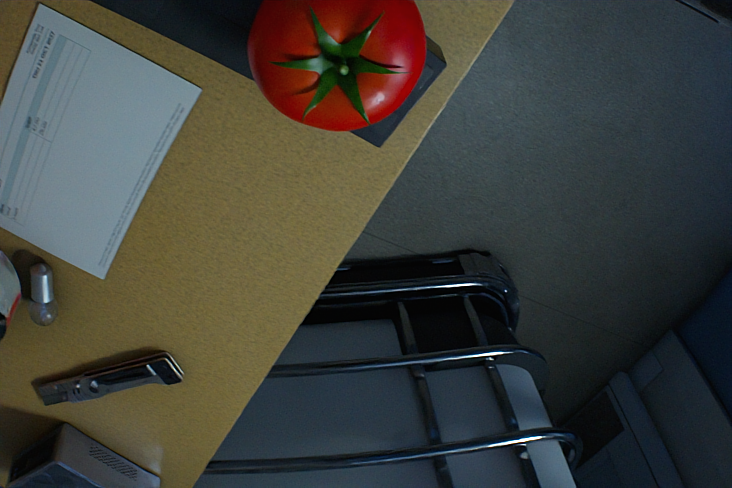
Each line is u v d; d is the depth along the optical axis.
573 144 1.177
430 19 0.264
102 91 0.260
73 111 0.263
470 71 1.054
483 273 1.234
